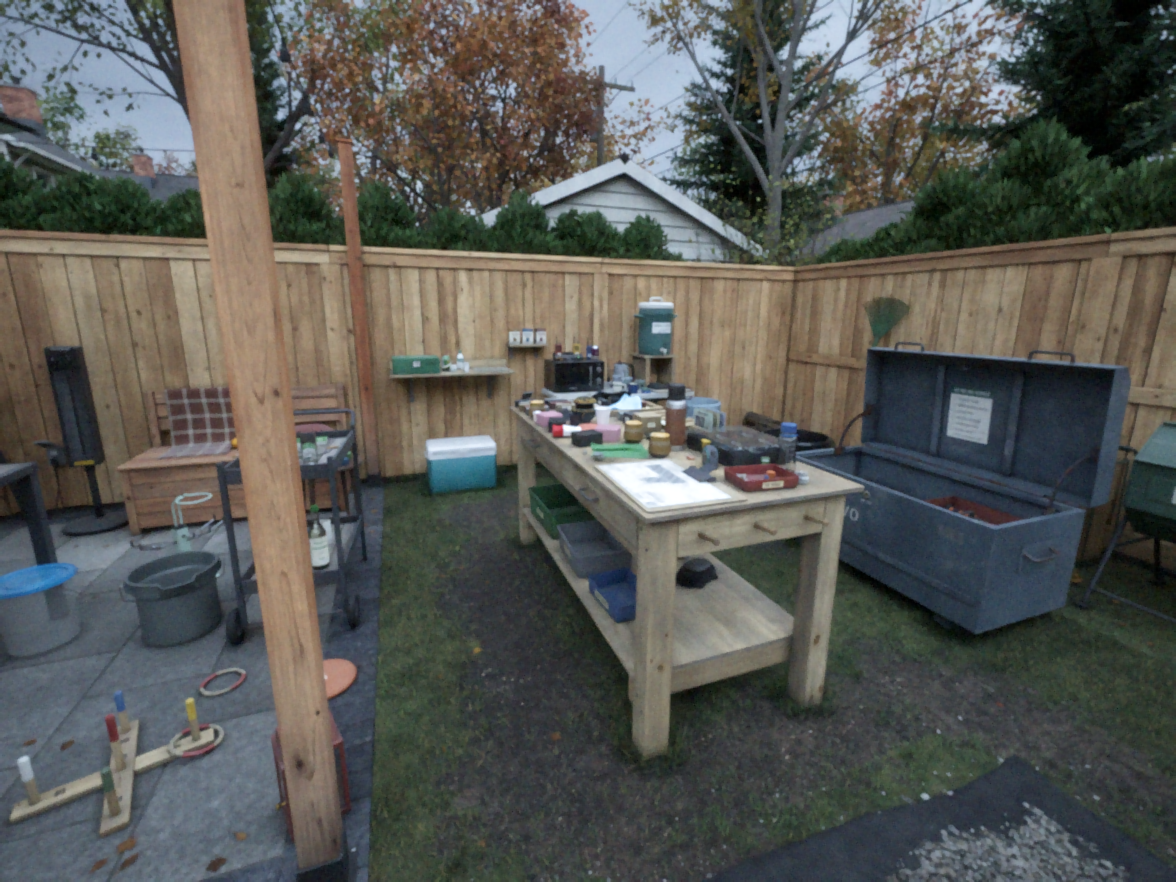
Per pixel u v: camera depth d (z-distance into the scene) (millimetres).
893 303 4350
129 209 4236
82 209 4166
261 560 1059
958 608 2255
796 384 5488
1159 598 2649
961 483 2809
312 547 2345
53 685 1973
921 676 2058
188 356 3692
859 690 1979
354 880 1302
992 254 3607
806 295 5268
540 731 1773
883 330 4395
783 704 1867
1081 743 1742
